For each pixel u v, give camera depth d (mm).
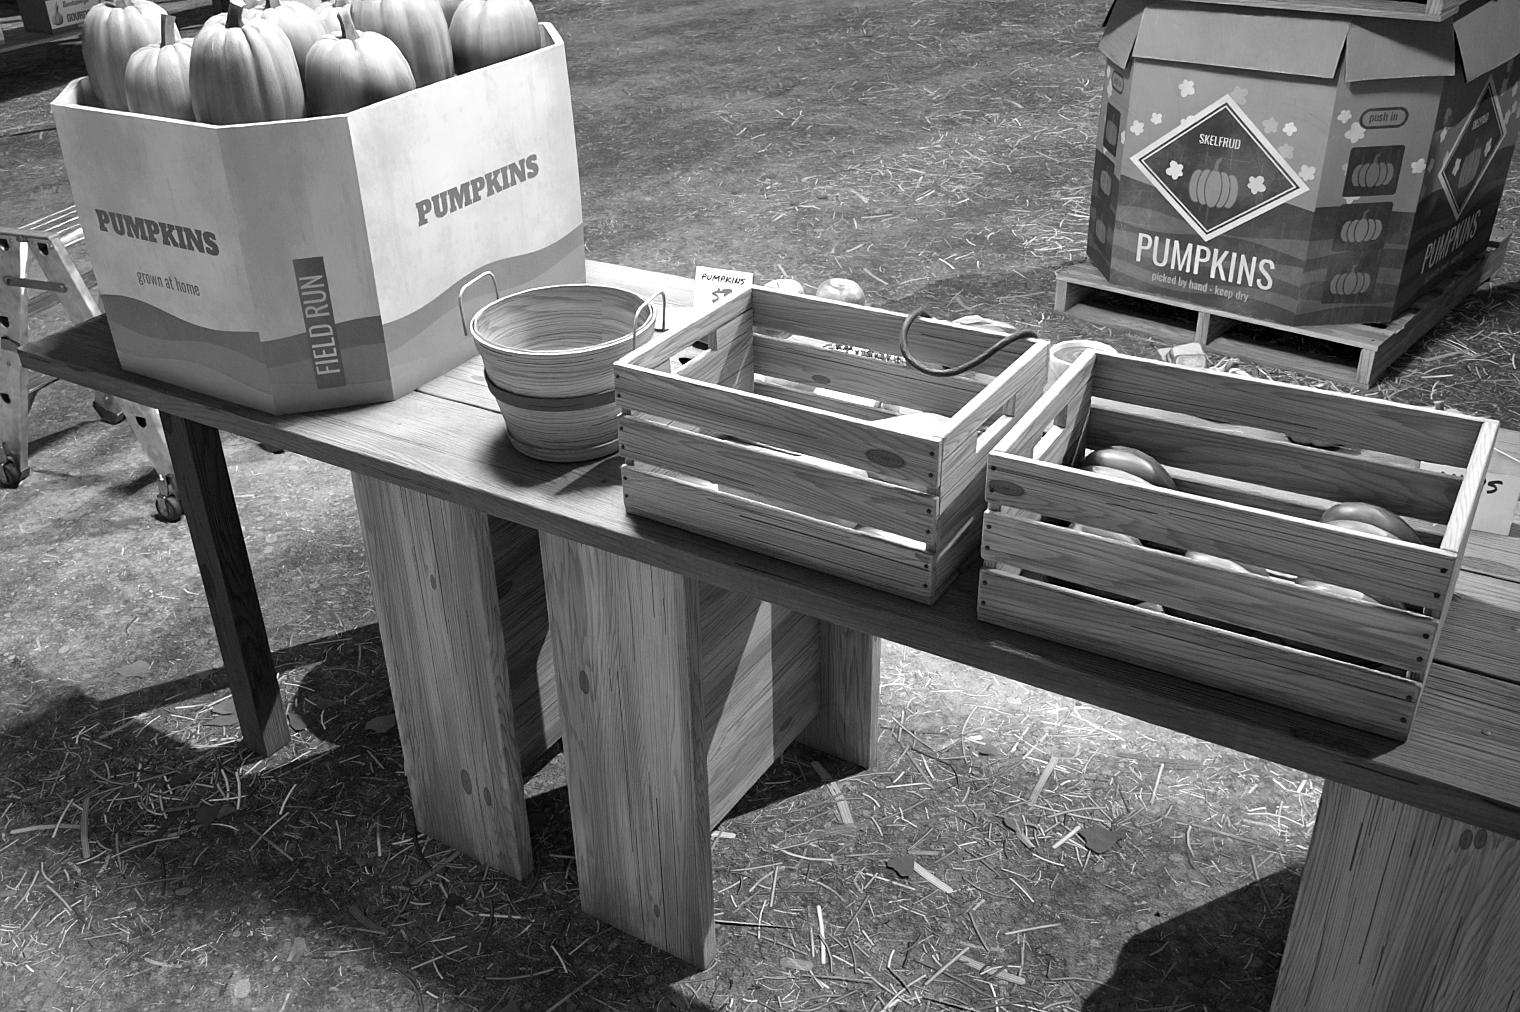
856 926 2412
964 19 9012
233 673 2816
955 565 1674
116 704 3093
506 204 2338
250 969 2406
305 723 2990
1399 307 4165
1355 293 4100
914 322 1844
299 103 2070
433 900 2522
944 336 1827
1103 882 2467
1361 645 1366
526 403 1946
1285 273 4106
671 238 5603
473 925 2464
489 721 2377
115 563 3627
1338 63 3785
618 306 2088
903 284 5020
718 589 2283
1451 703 1441
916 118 6970
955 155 6379
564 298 2111
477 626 2275
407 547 2288
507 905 2501
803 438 1641
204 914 2525
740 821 2654
